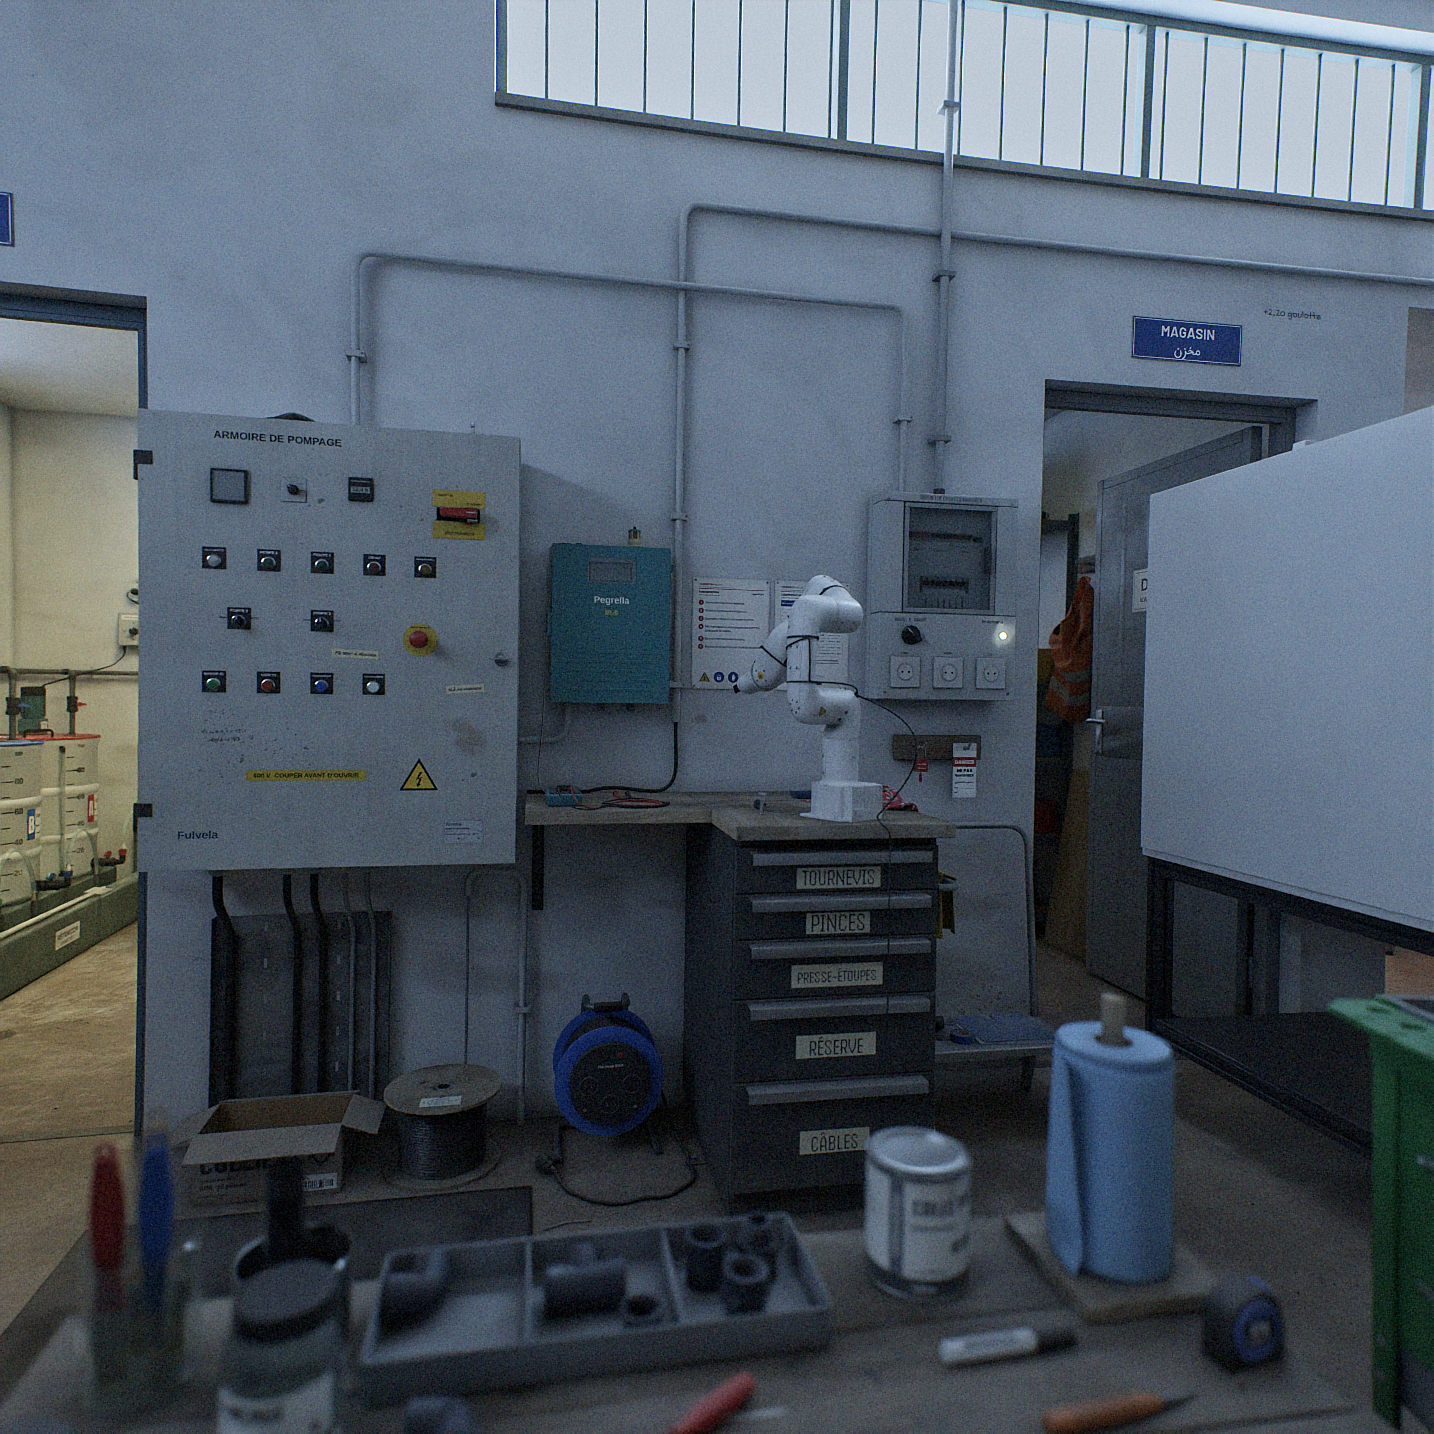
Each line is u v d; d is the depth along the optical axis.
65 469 4.895
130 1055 2.908
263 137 2.324
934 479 2.682
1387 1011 1.116
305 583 2.118
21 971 3.521
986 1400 0.835
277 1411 0.722
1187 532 2.537
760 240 2.568
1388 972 4.029
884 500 2.540
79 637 4.925
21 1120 2.482
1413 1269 1.106
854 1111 2.038
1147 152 2.875
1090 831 3.880
